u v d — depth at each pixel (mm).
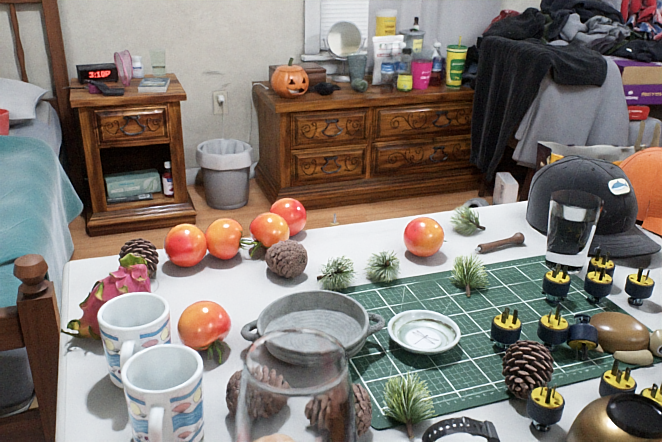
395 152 3122
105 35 2938
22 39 2832
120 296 789
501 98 2908
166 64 3080
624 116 2843
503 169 3391
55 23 2779
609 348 857
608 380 747
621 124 2838
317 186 3070
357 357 838
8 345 1204
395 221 1229
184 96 2663
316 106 2878
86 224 2891
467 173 3323
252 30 3151
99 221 2762
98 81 2770
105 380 789
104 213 2776
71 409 741
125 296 792
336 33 3166
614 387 738
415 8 3267
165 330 761
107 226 2782
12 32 2808
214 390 777
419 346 848
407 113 3058
